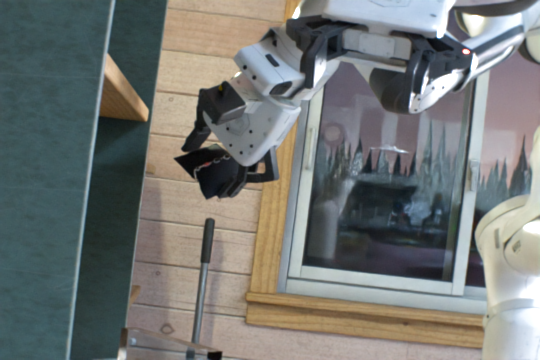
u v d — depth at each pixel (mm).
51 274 832
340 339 2798
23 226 832
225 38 2790
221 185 1329
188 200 2779
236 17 2796
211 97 1192
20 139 832
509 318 1448
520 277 1499
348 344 2799
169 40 2781
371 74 1226
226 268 2783
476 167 2879
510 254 1459
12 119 832
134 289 2509
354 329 2786
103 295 1511
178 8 2787
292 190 2860
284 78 1189
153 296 2770
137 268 2769
